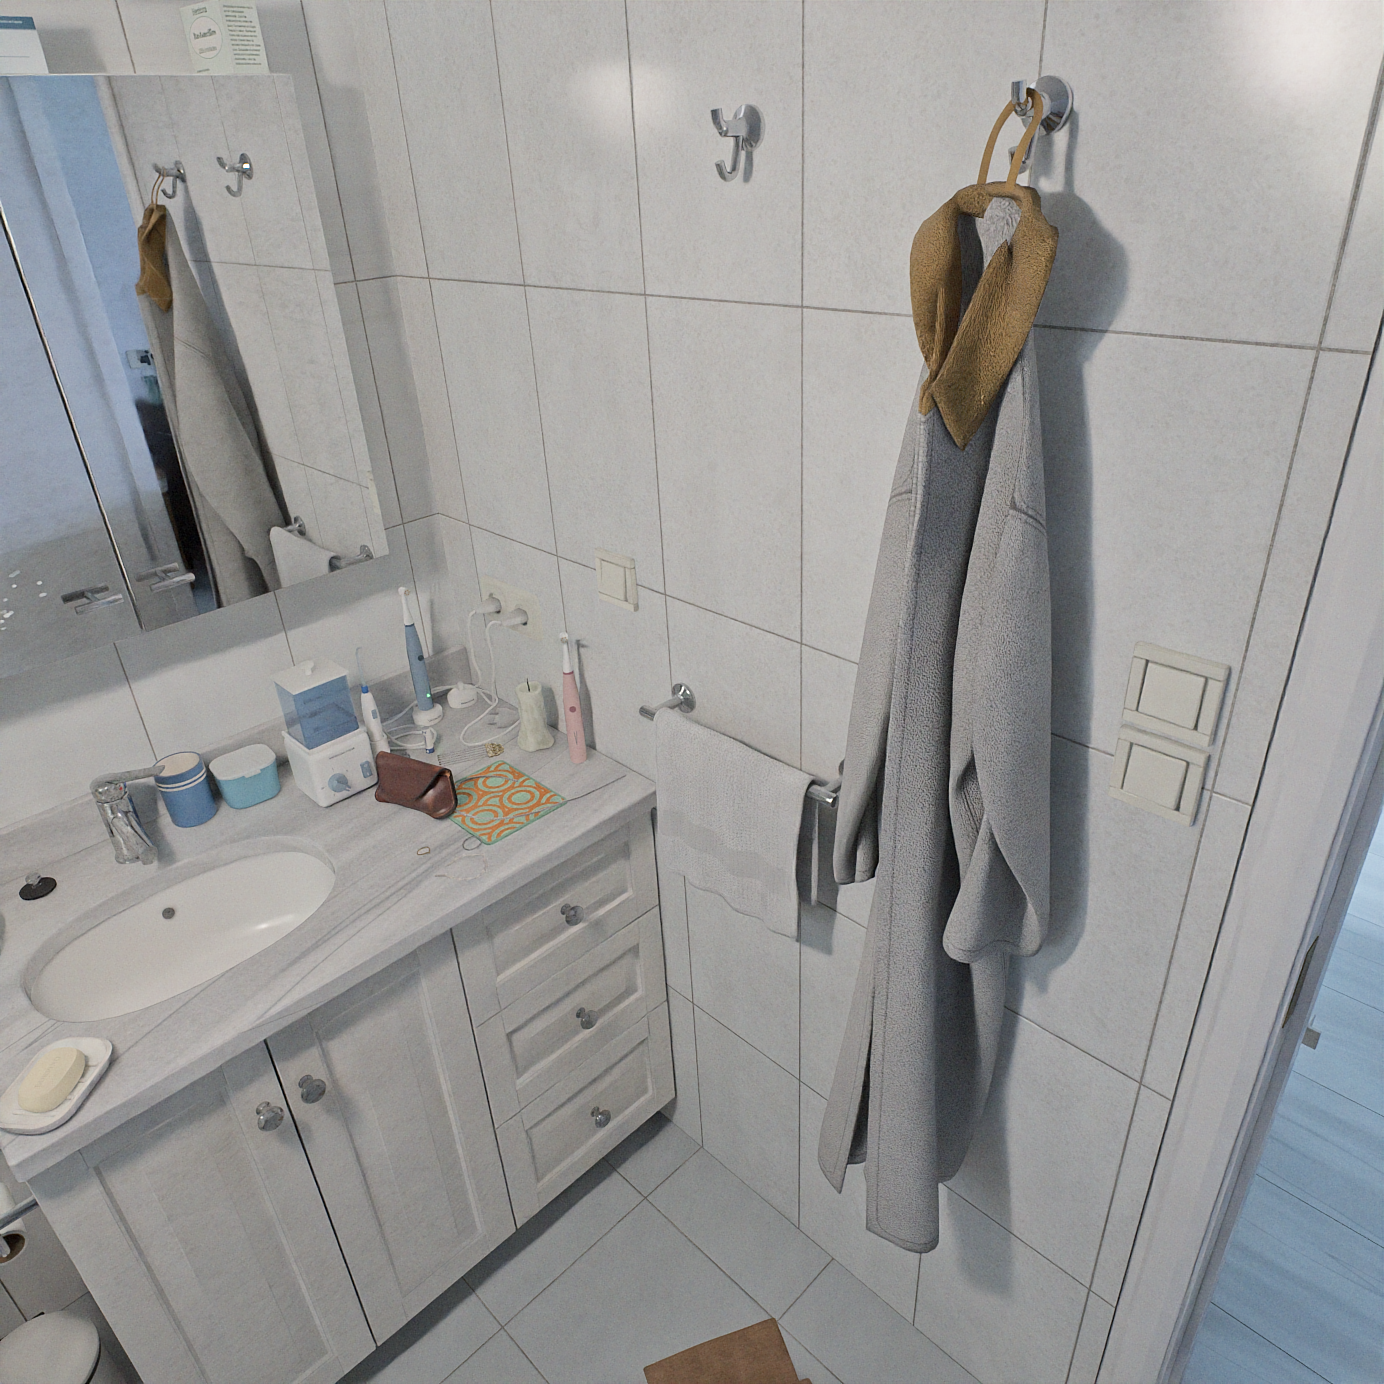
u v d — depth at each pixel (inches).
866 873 46.11
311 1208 54.88
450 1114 60.78
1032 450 33.47
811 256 40.63
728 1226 72.63
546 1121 67.76
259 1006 48.06
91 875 57.87
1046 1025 47.16
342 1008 52.06
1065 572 37.77
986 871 39.85
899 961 43.06
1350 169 27.14
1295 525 31.45
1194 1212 44.11
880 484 42.41
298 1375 58.69
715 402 47.53
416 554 70.78
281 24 54.45
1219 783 36.48
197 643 61.85
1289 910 35.72
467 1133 62.08
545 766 65.70
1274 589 32.61
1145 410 33.44
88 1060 45.26
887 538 37.23
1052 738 40.95
